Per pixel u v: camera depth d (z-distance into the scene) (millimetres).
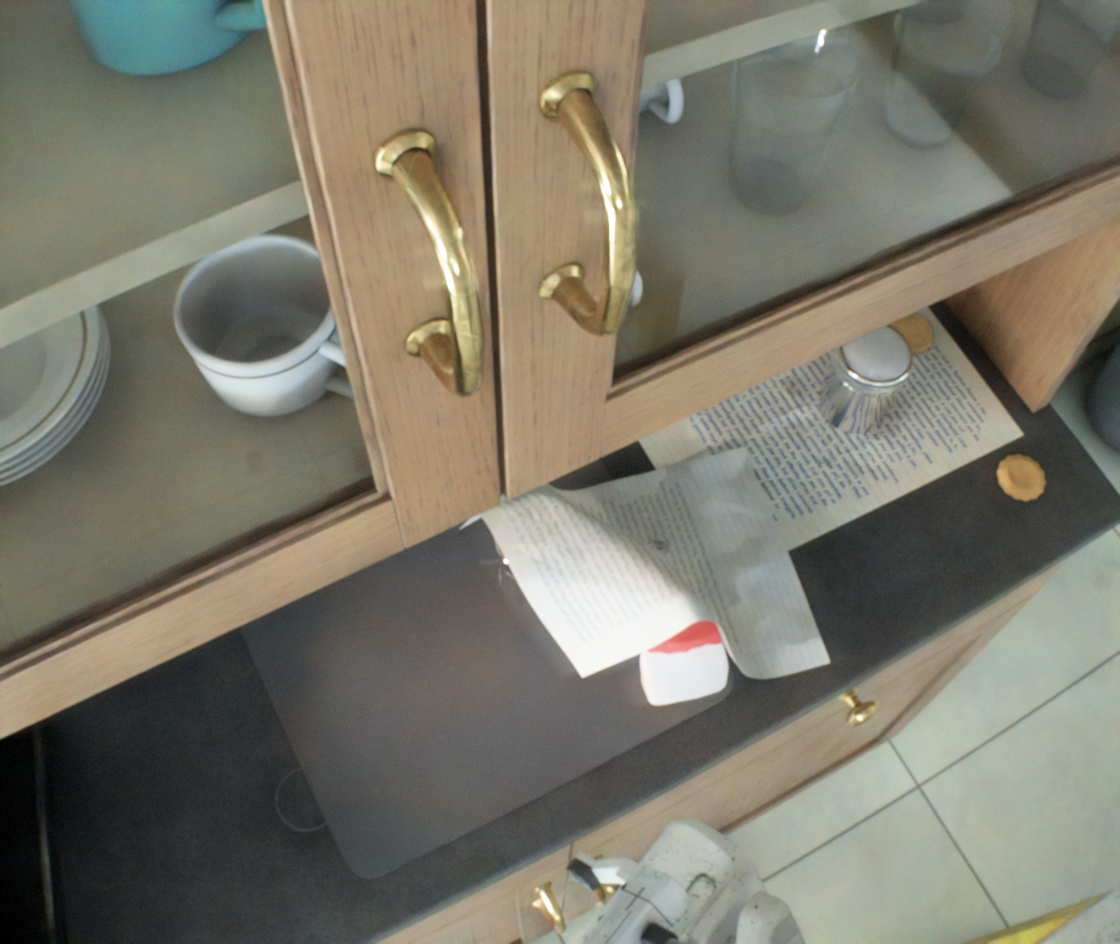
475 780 887
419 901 844
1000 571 986
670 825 687
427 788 882
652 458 1029
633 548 889
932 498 1019
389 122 340
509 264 431
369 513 534
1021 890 1666
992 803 1732
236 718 906
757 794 1449
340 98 322
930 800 1734
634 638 880
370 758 892
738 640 949
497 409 529
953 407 1065
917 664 1153
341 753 893
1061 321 971
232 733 900
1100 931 986
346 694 916
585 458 602
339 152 340
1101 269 895
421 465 522
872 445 1042
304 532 526
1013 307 1026
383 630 943
